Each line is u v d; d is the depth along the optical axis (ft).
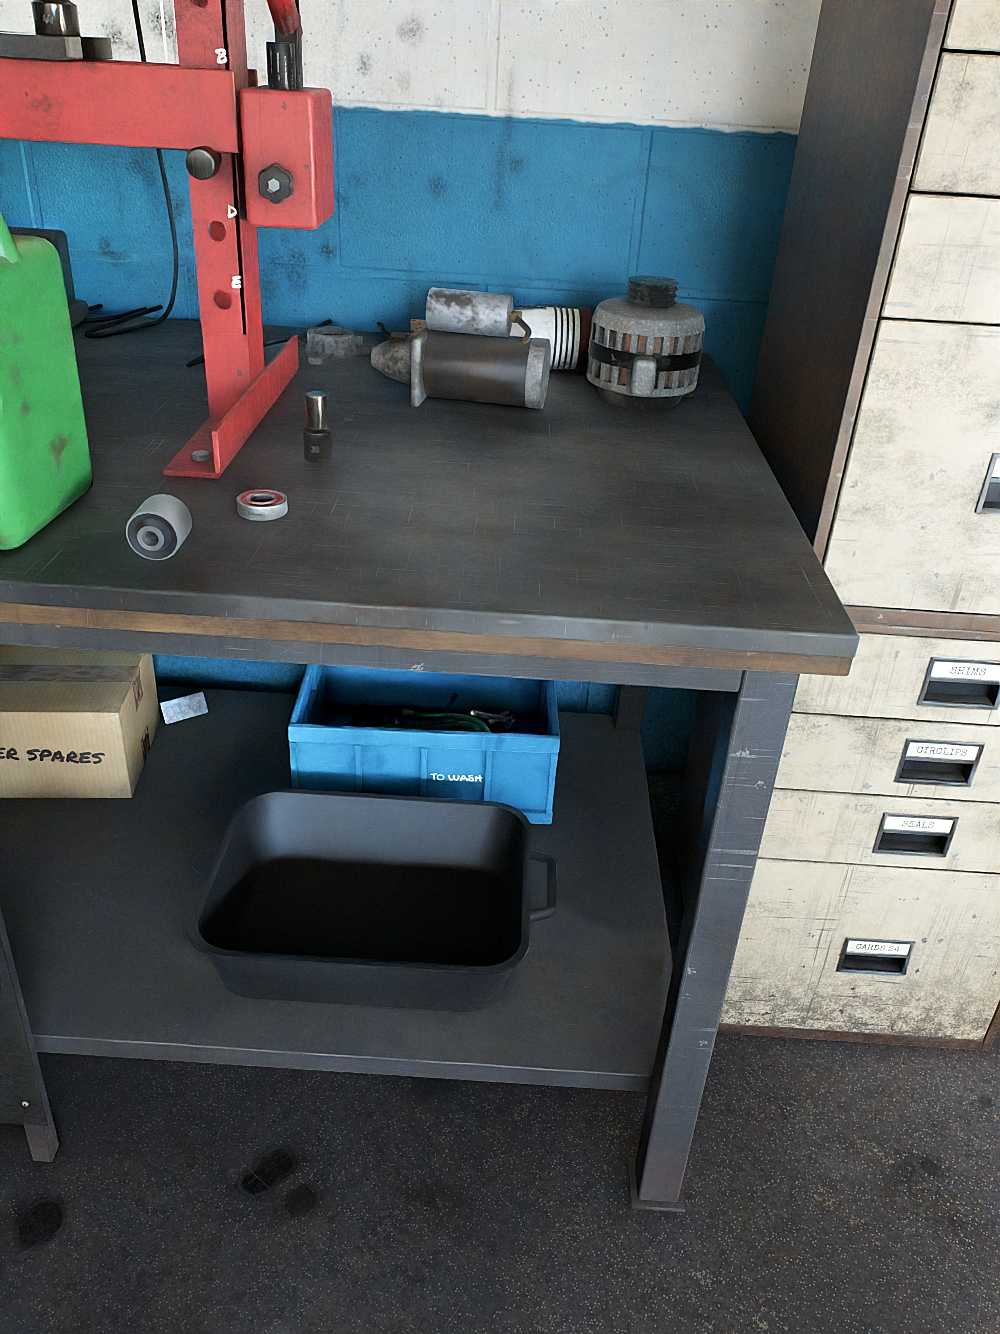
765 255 5.214
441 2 4.725
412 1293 3.920
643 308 4.313
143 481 3.479
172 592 2.826
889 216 3.202
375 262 5.296
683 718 6.601
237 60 3.472
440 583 2.953
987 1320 3.950
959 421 3.508
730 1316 3.911
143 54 4.725
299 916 4.755
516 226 5.187
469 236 5.218
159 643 3.022
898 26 3.208
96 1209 4.130
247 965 4.172
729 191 5.073
